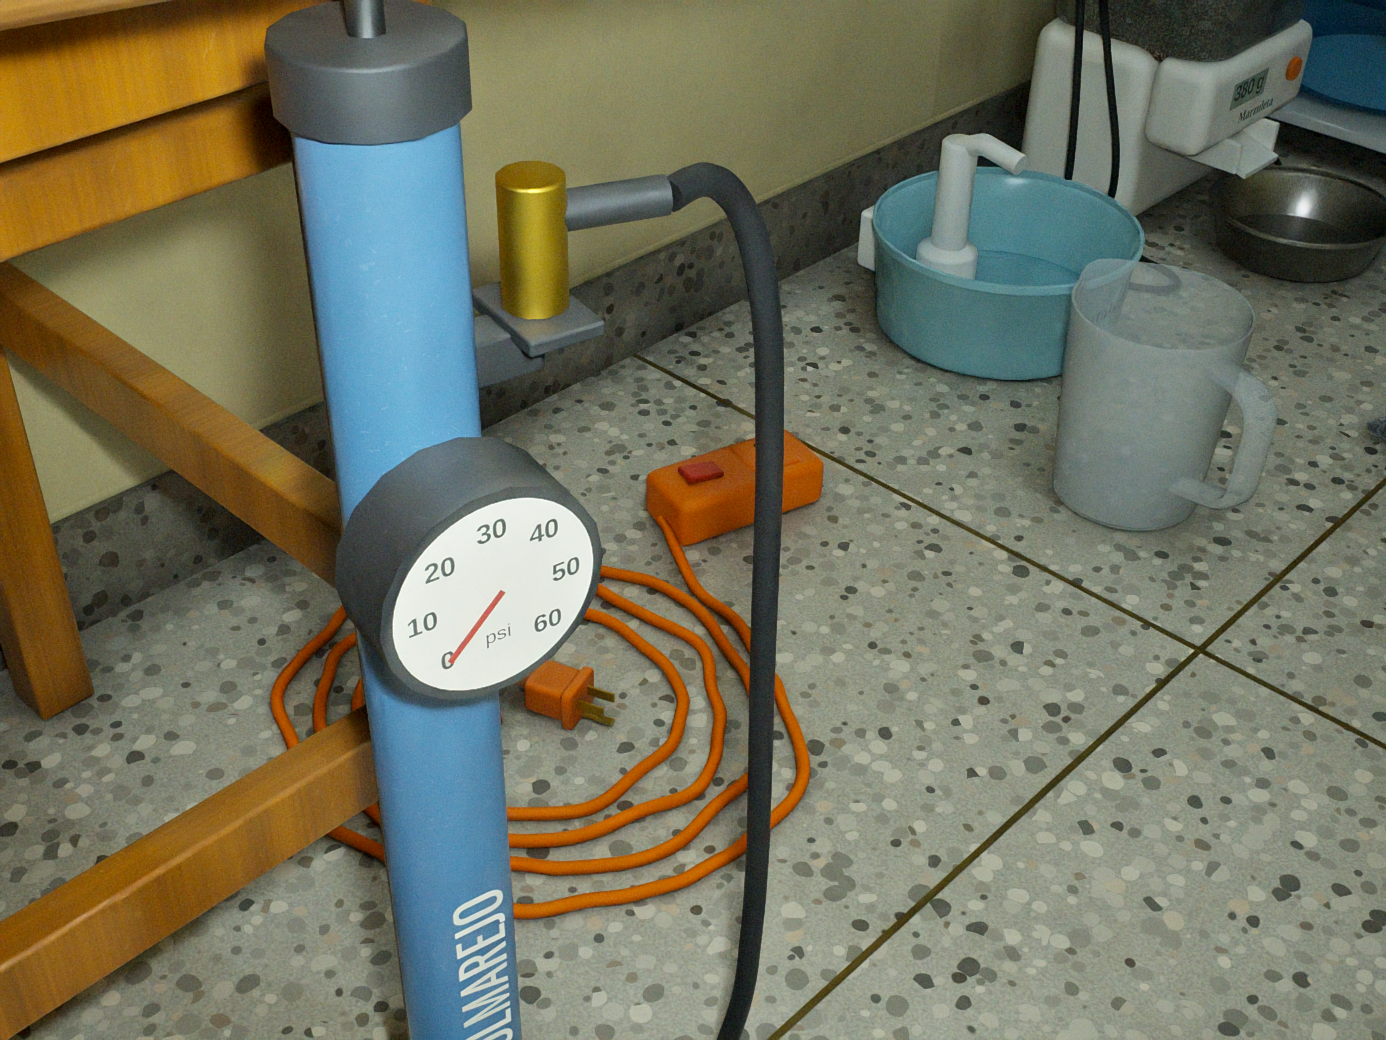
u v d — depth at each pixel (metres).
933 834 0.848
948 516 1.073
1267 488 1.108
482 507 0.349
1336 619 0.997
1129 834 0.852
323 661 0.945
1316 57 1.643
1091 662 0.960
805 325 1.271
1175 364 1.237
